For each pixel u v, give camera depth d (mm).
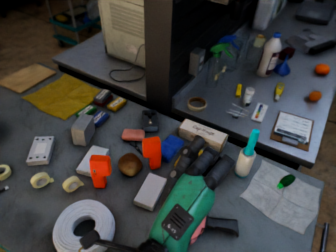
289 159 1156
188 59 1277
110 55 1623
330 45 1772
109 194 982
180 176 452
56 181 1012
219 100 1370
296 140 1189
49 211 929
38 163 1056
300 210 979
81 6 3540
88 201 897
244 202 987
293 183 1058
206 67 1505
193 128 1166
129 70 1522
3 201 950
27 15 3953
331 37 1903
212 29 1404
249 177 1066
